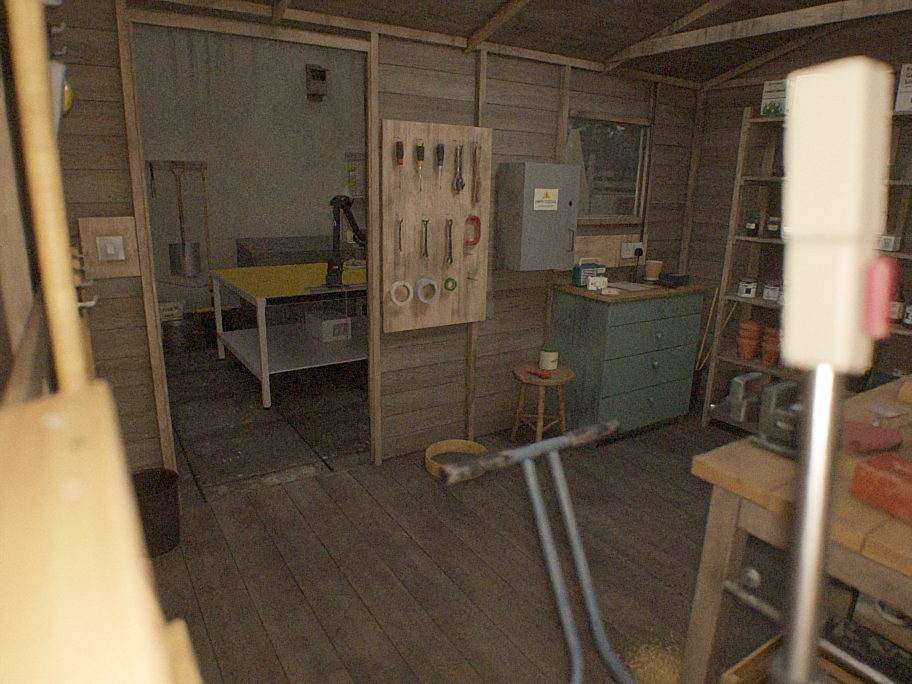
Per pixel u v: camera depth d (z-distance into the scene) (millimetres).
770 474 1116
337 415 3618
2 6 875
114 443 373
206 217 5068
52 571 255
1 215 938
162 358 2299
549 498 2712
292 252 4957
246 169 5226
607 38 2862
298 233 5620
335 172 5673
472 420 3240
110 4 1966
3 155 920
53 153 591
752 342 3327
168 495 2183
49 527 288
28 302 987
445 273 2906
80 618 226
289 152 5393
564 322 3285
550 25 2665
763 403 1240
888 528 936
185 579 2087
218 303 4501
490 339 3229
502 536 2416
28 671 203
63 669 203
